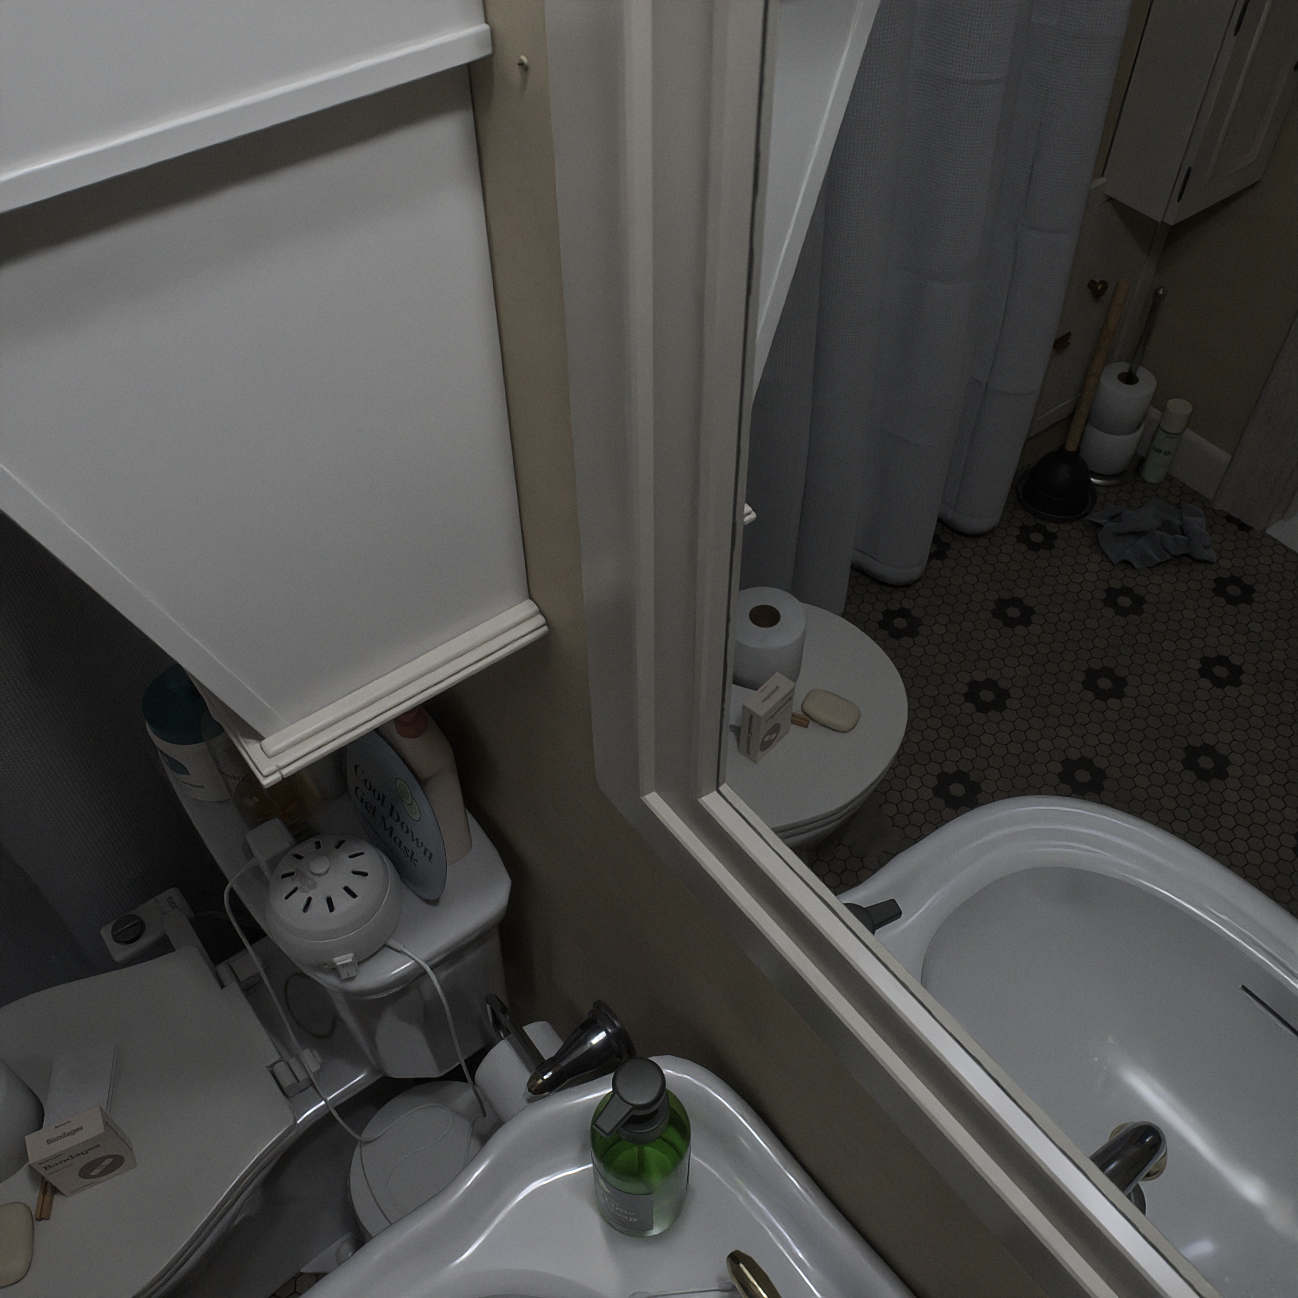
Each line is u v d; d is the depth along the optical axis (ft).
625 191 1.435
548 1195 2.946
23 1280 3.987
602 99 1.415
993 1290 2.360
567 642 2.580
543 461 2.241
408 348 2.029
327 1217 5.302
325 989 3.801
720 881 2.243
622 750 2.373
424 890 3.561
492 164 1.873
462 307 2.045
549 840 3.430
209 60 1.500
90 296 1.652
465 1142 4.694
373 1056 4.206
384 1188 4.590
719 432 1.571
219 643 2.169
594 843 3.098
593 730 2.454
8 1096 4.056
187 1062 4.447
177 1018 4.554
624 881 3.044
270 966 4.828
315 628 2.292
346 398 2.014
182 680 3.586
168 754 3.680
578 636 2.512
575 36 1.400
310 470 2.059
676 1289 2.814
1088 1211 1.743
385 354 2.008
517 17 1.630
